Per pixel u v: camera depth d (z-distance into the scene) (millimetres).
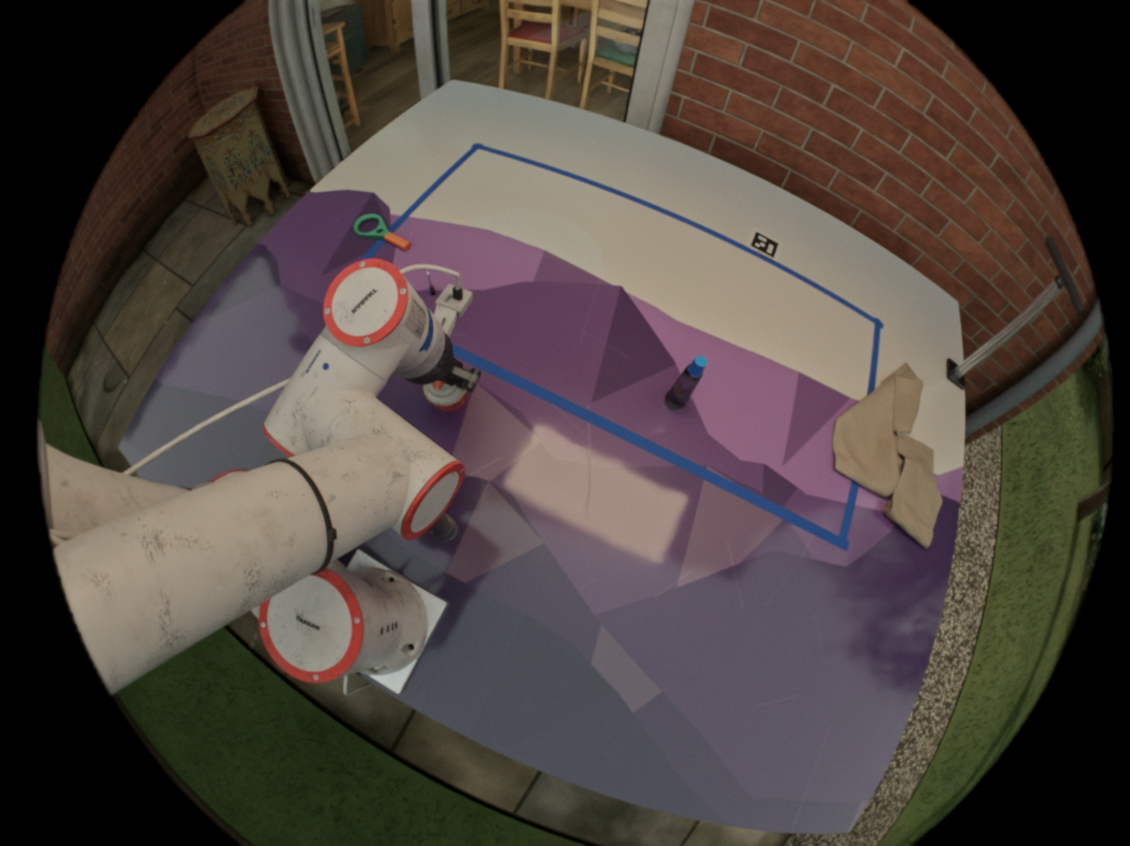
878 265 944
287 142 1826
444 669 561
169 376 674
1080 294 614
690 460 707
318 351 361
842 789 509
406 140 956
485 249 830
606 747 538
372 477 302
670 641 602
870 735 548
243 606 192
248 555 195
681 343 787
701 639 606
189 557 161
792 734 553
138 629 118
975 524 1677
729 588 637
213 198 2041
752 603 630
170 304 1736
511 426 702
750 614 624
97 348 1594
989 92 425
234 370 693
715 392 757
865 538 682
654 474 694
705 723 558
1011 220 709
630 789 514
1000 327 990
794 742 548
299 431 354
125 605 115
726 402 752
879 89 702
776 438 736
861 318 865
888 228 1015
